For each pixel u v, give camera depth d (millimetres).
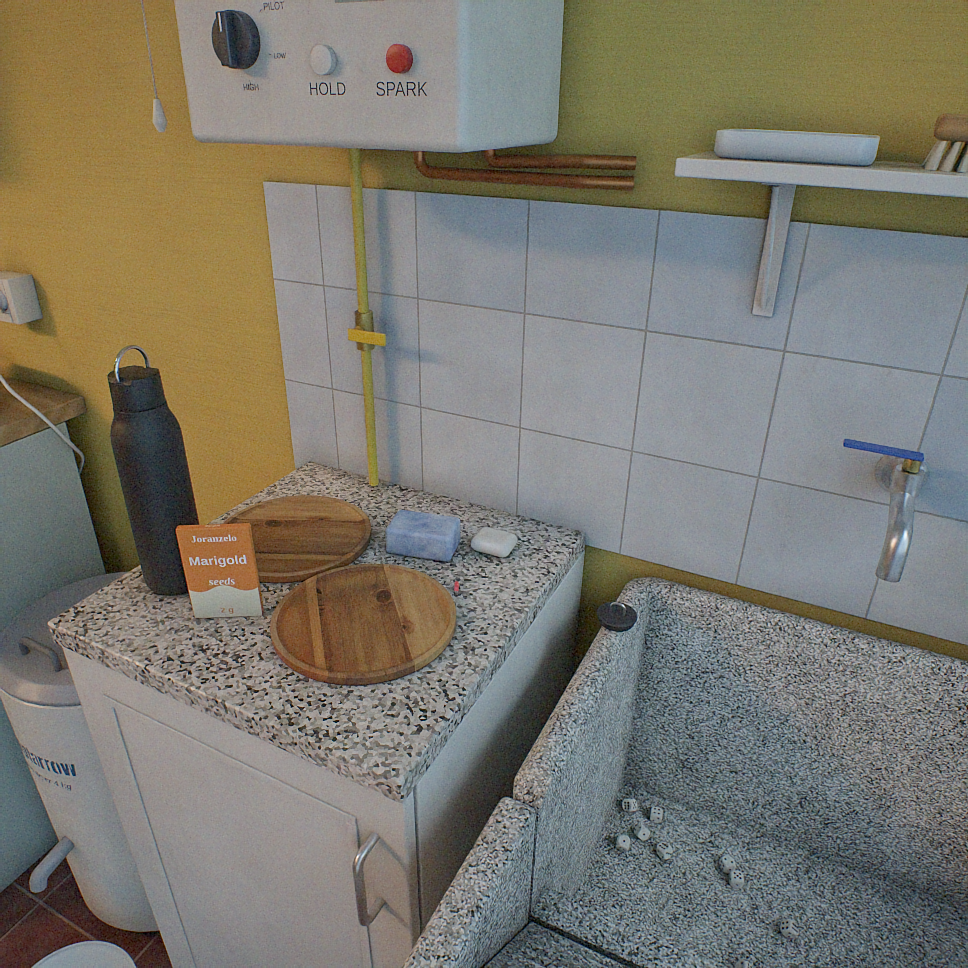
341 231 963
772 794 979
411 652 759
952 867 900
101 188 1136
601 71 751
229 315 1125
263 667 746
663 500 915
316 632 784
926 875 922
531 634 868
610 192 798
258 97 691
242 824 804
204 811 834
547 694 998
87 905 1373
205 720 744
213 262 1095
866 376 751
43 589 1388
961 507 761
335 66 642
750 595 924
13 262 1311
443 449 1037
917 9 617
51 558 1389
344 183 940
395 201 910
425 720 686
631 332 845
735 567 909
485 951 589
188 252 1109
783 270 745
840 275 724
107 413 1367
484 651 773
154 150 1057
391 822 667
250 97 694
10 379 1453
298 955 887
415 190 900
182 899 982
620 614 862
